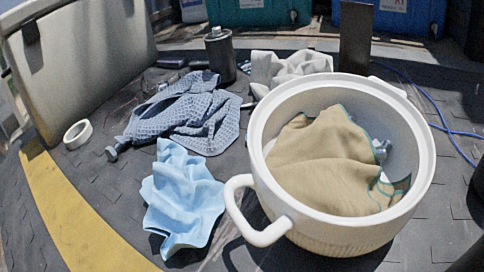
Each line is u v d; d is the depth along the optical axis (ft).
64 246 0.724
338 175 0.724
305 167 0.743
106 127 1.648
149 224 0.723
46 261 0.652
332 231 0.463
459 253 0.450
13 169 1.297
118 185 1.106
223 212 0.920
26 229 0.803
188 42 3.297
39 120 1.347
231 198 0.613
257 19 3.327
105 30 1.980
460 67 1.523
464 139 0.871
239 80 1.940
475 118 0.957
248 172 1.093
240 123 1.437
